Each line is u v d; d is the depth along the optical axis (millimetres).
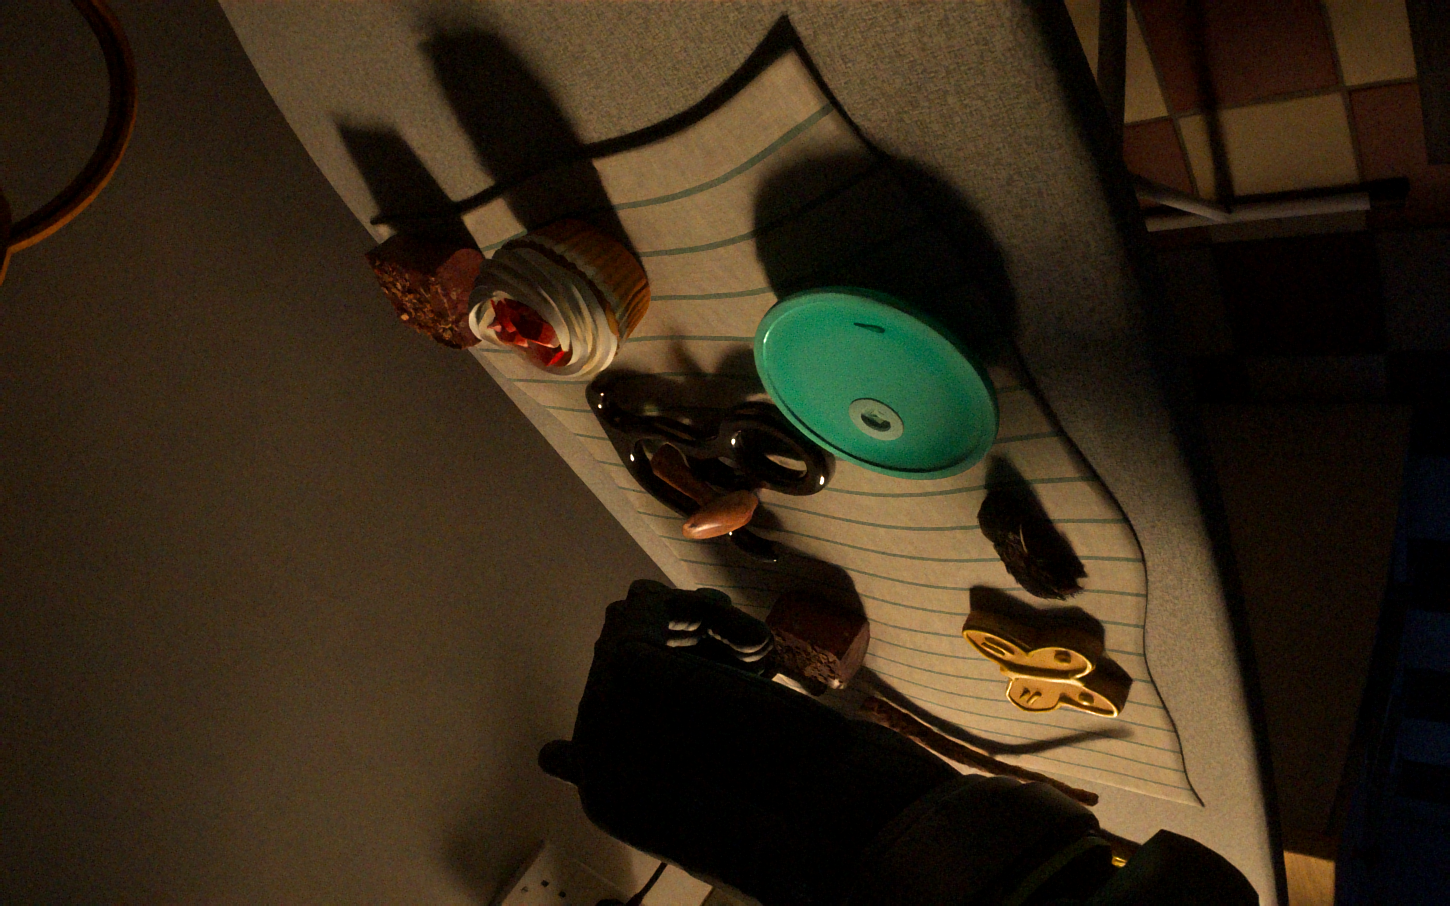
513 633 615
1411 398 1052
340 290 512
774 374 306
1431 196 842
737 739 174
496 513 601
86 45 389
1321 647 875
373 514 538
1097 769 468
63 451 407
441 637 575
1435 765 1600
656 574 705
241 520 479
